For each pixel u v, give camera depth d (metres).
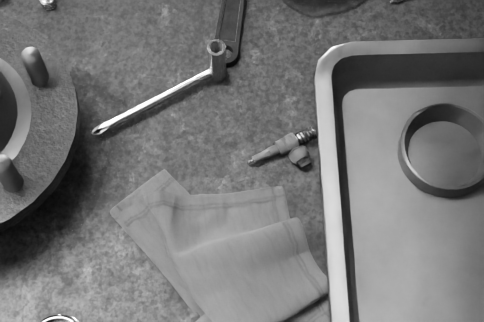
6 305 0.584
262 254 0.573
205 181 0.616
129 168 0.619
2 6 0.668
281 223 0.580
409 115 0.630
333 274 0.555
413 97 0.635
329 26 0.661
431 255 0.592
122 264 0.594
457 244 0.595
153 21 0.663
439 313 0.577
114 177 0.617
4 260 0.595
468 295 0.582
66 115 0.570
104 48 0.654
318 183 0.615
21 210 0.547
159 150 0.624
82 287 0.588
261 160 0.616
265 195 0.611
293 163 0.621
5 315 0.581
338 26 0.661
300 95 0.640
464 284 0.585
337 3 0.667
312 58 0.651
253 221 0.603
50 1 0.658
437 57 0.616
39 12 0.666
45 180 0.554
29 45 0.589
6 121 0.551
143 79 0.645
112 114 0.635
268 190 0.612
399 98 0.635
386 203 0.605
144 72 0.647
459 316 0.577
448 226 0.599
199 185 0.615
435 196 0.607
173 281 0.587
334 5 0.668
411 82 0.637
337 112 0.627
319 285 0.574
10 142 0.562
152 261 0.595
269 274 0.574
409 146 0.621
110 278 0.591
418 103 0.633
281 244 0.577
